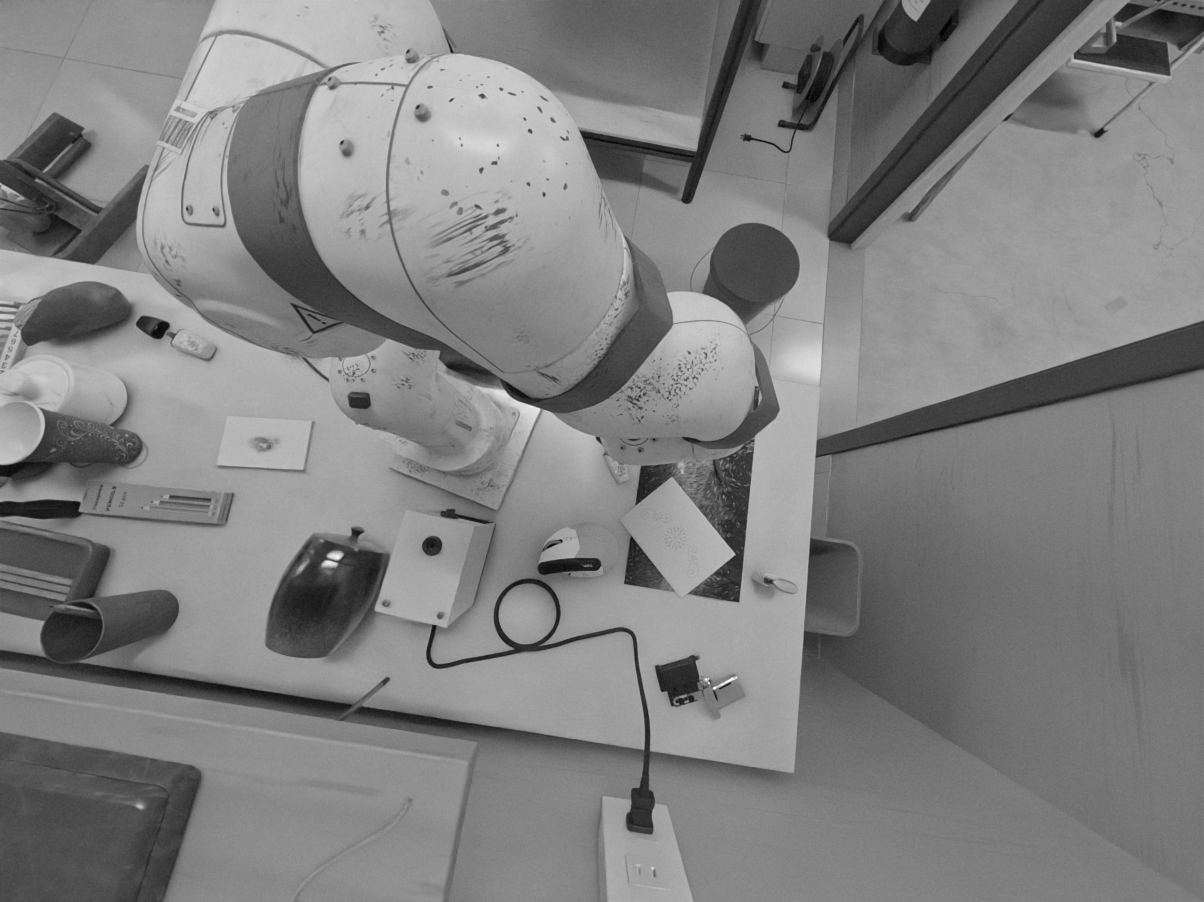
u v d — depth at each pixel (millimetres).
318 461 579
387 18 139
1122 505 573
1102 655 568
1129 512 565
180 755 190
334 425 588
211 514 543
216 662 530
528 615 555
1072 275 1558
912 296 1515
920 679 847
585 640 553
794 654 560
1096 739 560
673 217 1530
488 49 1343
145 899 171
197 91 117
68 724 190
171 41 1572
